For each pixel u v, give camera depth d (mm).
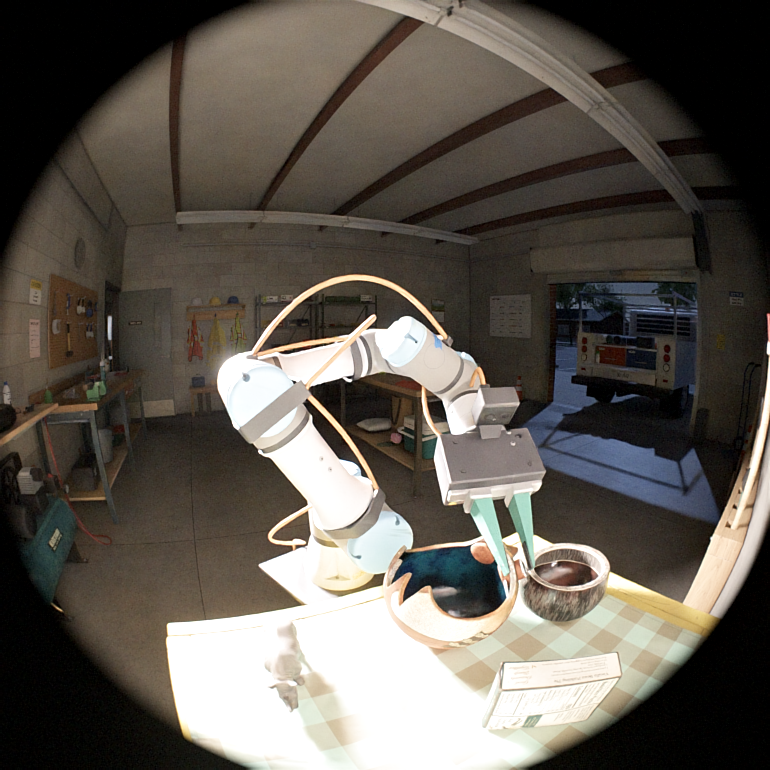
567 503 2570
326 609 418
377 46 1569
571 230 5312
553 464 3424
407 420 3302
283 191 4460
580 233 5163
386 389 3177
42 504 1176
